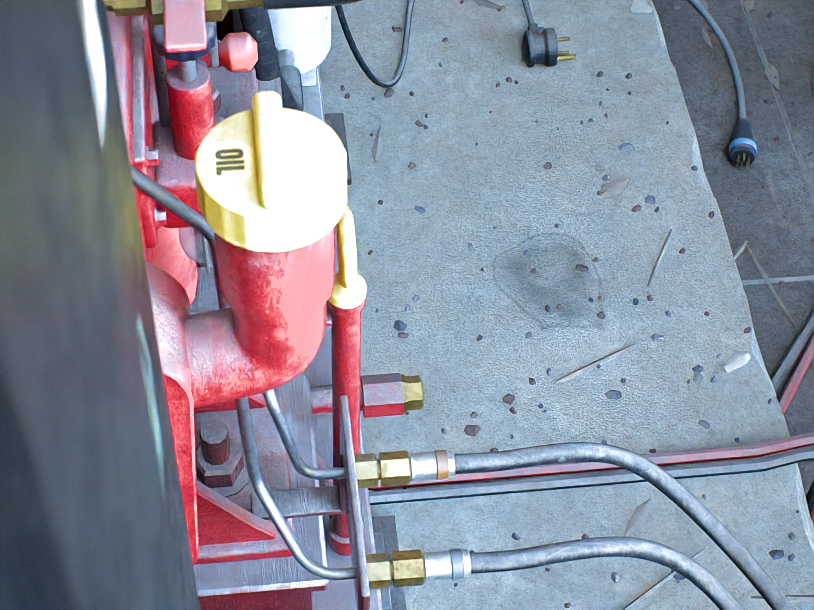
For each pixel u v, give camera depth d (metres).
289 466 1.085
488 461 0.987
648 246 1.653
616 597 1.403
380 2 1.873
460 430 1.507
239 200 0.640
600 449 1.012
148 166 0.850
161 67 0.905
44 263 0.156
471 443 1.498
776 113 2.096
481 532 1.440
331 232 0.679
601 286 1.619
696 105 2.101
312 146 0.659
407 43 1.822
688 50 2.165
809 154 2.048
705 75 2.136
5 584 0.145
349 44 1.665
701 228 1.671
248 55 1.119
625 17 1.869
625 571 1.419
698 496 1.469
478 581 1.409
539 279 1.622
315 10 1.435
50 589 0.151
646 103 1.782
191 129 0.903
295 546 0.935
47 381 0.152
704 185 1.720
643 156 1.732
